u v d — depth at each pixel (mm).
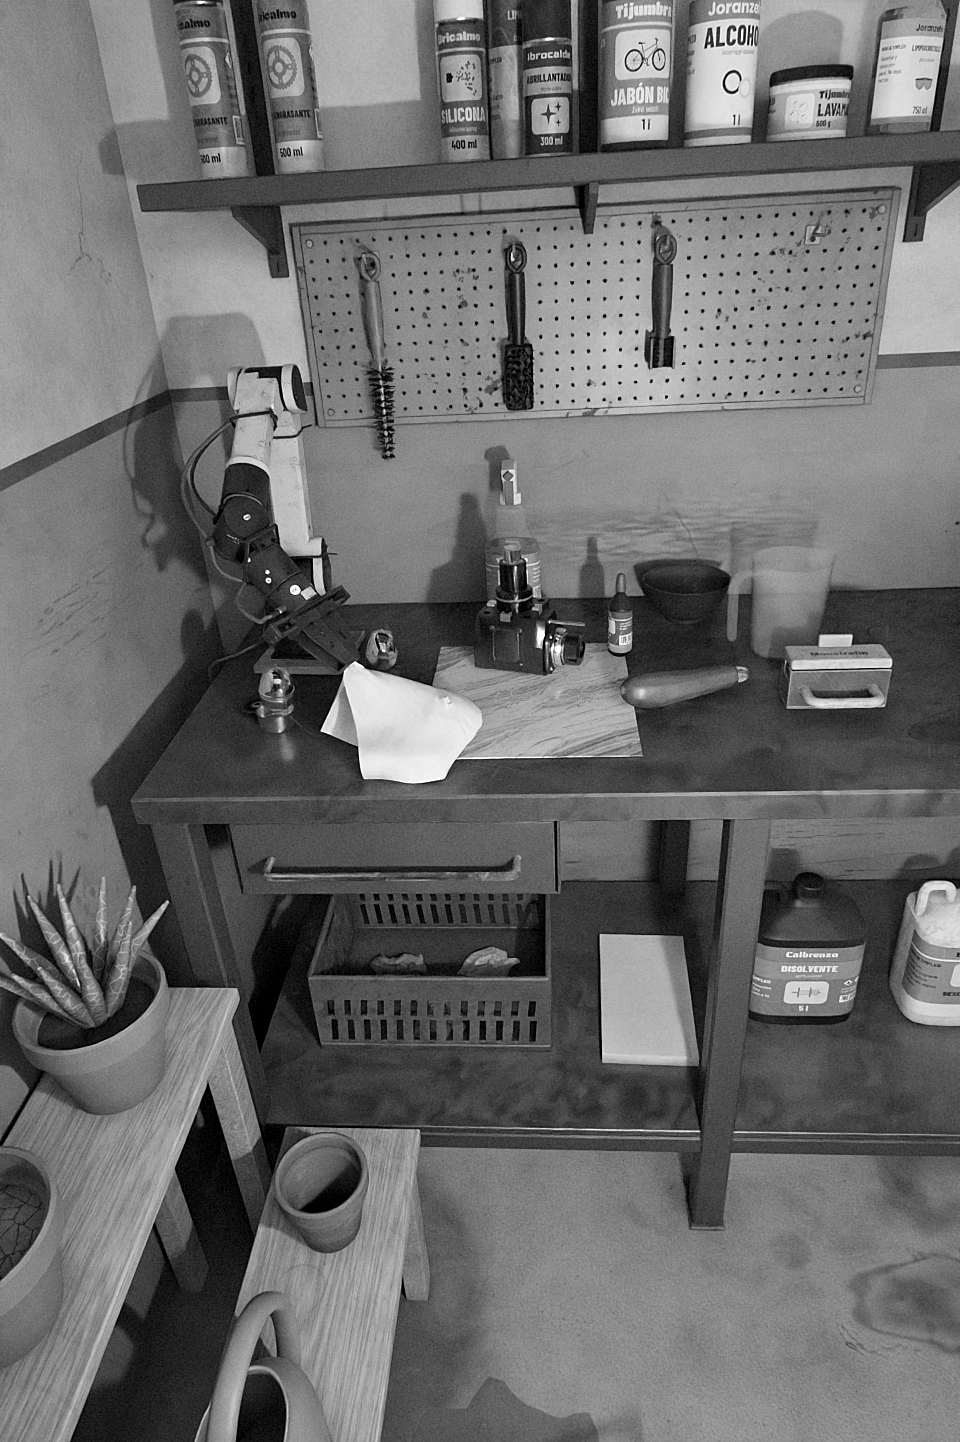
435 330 1447
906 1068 1493
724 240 1360
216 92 1207
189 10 1163
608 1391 1319
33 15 1139
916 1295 1410
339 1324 1099
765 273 1378
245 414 1221
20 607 1094
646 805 1104
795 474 1537
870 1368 1325
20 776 1088
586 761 1169
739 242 1360
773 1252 1481
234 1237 1554
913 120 1152
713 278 1386
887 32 1112
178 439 1571
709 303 1403
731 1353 1354
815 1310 1400
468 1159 1660
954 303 1397
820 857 1917
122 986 1011
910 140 1118
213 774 1192
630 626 1406
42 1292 806
